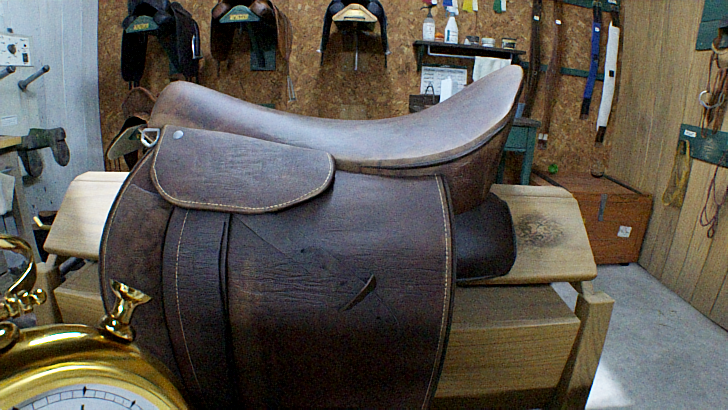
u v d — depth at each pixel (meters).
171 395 0.150
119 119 2.490
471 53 2.357
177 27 1.899
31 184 1.791
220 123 0.425
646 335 1.457
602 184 2.163
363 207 0.354
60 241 0.419
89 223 0.438
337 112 2.482
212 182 0.364
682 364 1.246
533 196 0.483
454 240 0.339
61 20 1.884
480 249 0.353
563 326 0.412
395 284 0.340
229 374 0.352
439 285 0.340
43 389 0.101
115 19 2.269
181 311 0.345
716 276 1.503
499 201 0.390
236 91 2.442
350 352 0.348
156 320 0.337
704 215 1.605
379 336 0.346
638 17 2.076
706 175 1.598
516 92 0.374
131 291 0.142
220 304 0.331
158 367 0.150
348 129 0.436
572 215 0.462
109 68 2.376
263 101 2.463
